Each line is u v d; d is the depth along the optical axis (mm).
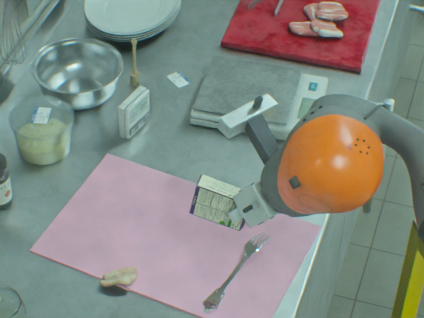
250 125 1516
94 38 2273
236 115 1515
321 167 1342
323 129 1369
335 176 1340
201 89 2087
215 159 2003
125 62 2214
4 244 1836
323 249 2125
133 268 1778
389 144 1455
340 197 1360
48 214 1891
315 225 1878
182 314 1732
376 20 2343
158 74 2187
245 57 2234
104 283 1755
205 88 2090
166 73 2189
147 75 2184
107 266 1800
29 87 2149
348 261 2972
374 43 2280
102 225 1869
